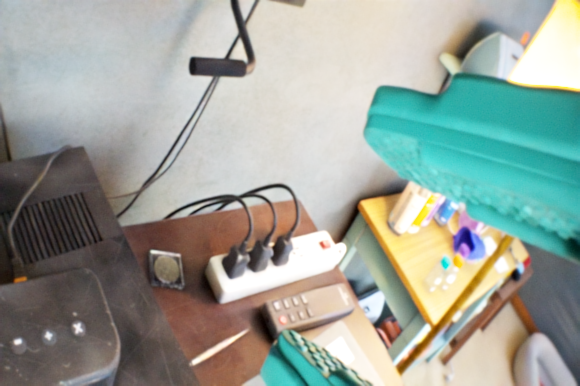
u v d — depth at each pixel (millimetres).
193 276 685
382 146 106
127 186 922
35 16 598
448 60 1186
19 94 662
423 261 1422
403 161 106
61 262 513
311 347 107
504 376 2480
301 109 1050
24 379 353
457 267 1312
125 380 461
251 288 690
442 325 947
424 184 111
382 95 103
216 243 744
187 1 721
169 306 637
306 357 96
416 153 95
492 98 75
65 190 578
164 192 992
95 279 445
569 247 73
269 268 713
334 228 1546
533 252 2849
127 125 823
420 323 1329
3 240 498
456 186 97
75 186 589
